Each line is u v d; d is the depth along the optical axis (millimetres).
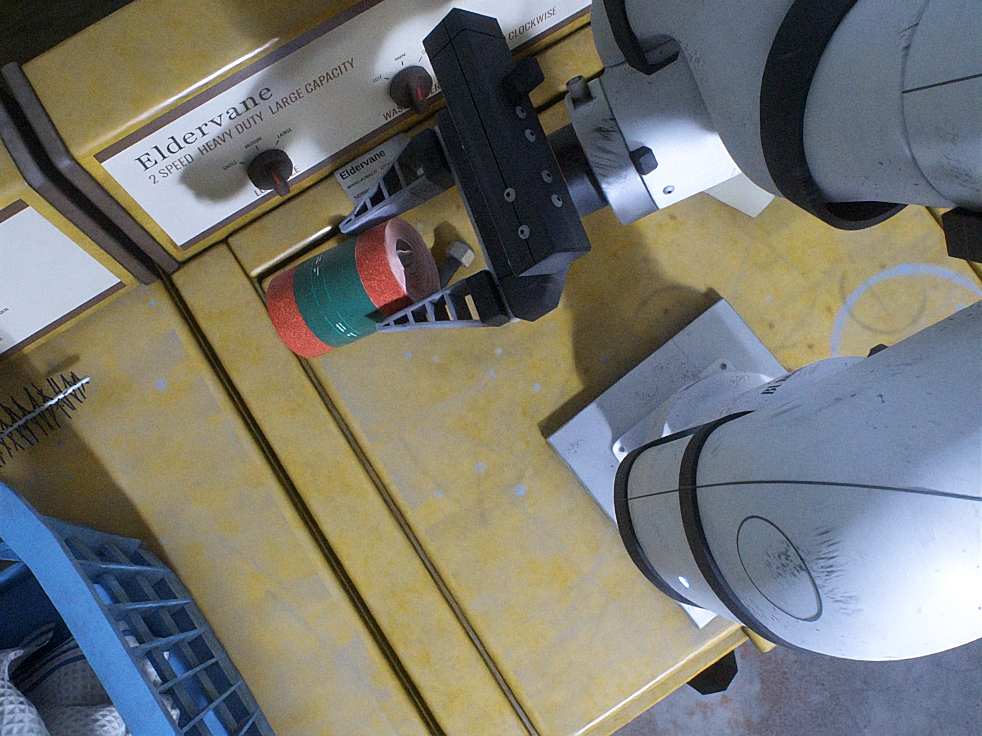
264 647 651
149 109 555
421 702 683
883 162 242
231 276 703
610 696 644
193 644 643
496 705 644
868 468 190
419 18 623
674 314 697
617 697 644
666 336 694
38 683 602
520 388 686
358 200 715
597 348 692
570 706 642
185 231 677
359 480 674
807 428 207
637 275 703
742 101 295
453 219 711
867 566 187
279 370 689
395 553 664
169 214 649
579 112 396
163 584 651
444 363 689
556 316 696
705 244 708
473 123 355
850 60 241
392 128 719
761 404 403
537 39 728
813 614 208
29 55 711
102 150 557
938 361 201
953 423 188
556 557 662
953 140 210
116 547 572
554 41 747
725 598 257
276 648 651
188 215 663
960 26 201
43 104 553
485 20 365
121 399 685
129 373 689
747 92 291
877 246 708
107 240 626
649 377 674
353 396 684
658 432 606
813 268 704
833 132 256
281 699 644
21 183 545
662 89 376
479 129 353
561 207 350
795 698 1523
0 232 565
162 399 685
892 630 193
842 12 249
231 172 649
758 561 220
